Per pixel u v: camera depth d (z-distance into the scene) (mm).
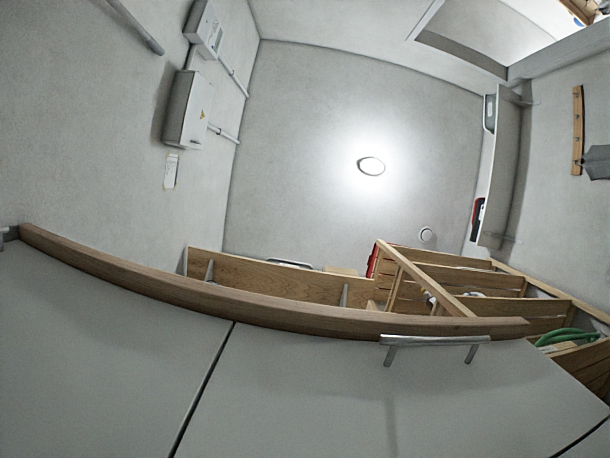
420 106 1756
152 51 600
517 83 1294
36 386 92
